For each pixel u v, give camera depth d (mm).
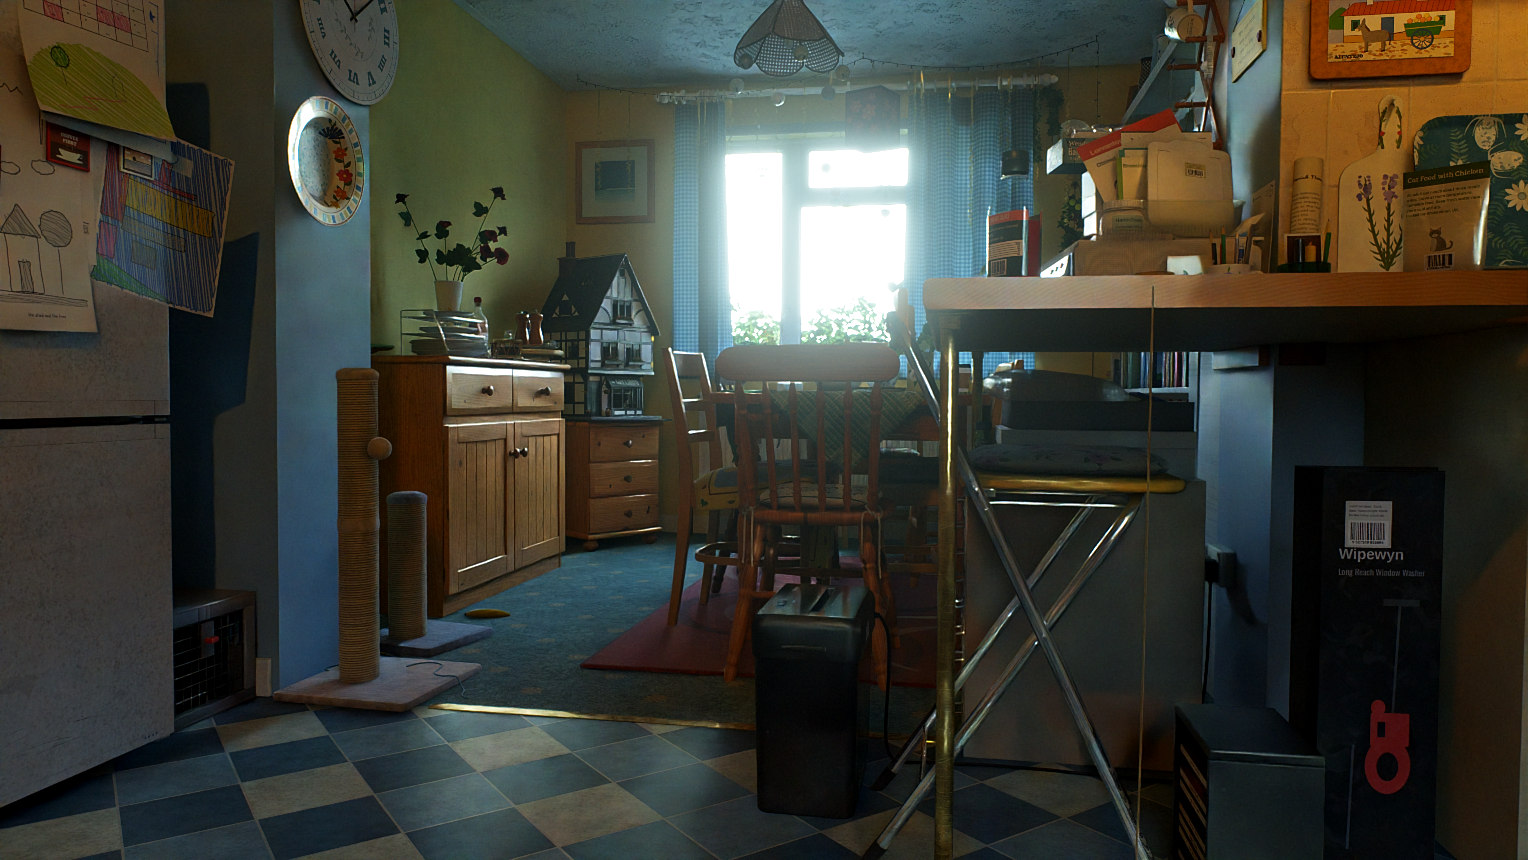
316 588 2638
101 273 1903
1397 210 2006
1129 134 2375
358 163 2720
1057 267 2192
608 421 4746
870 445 2583
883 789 1933
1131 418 2069
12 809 1815
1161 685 2034
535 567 4106
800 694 1793
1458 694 1652
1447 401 1700
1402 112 2000
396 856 1642
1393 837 1481
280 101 2473
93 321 1860
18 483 1738
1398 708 1474
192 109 2489
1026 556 2073
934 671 2728
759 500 2771
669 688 2583
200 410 2511
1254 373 2199
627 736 2221
